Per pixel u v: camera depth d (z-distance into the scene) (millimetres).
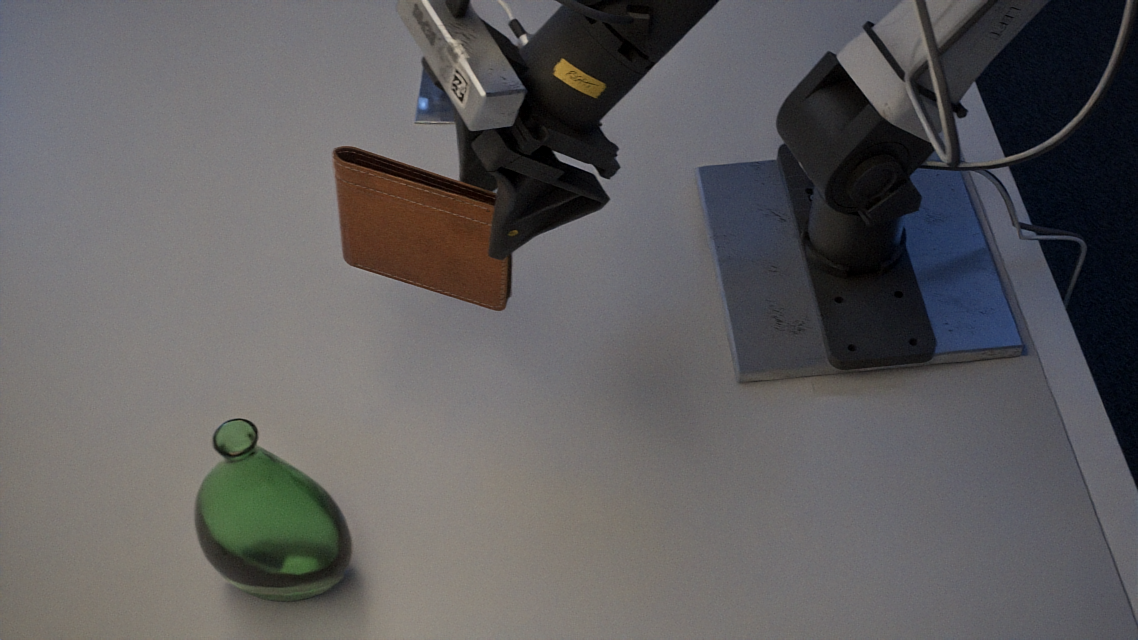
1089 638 814
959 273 970
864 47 859
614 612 834
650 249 1008
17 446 920
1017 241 1006
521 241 825
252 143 1087
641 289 986
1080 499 871
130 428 926
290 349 962
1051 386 928
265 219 1037
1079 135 2316
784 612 830
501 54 690
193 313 984
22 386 950
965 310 949
